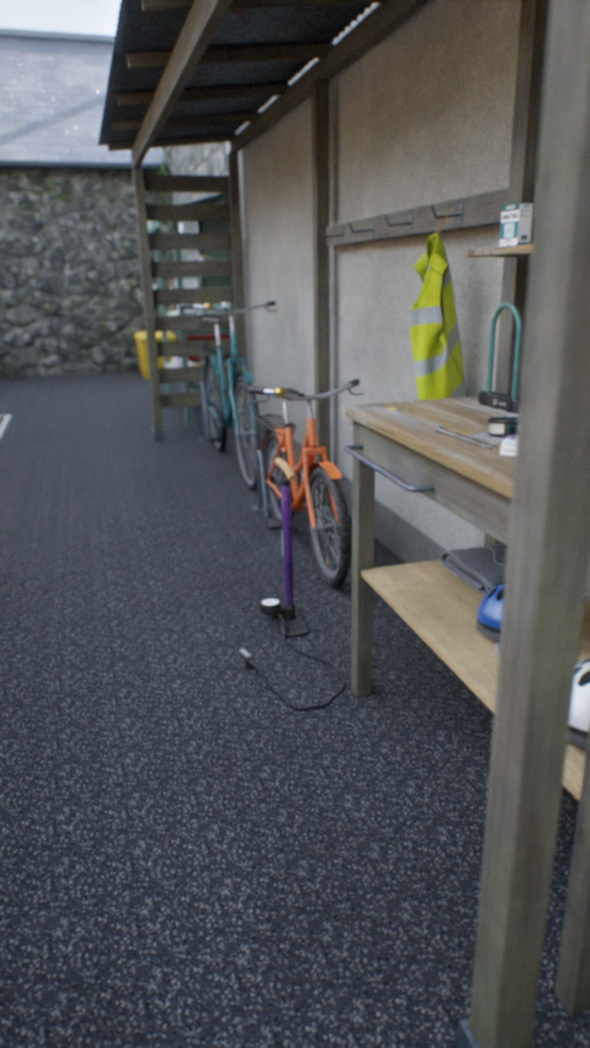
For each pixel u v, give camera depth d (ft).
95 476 15.637
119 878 5.118
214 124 14.978
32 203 30.034
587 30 2.165
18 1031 4.084
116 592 9.808
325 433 12.862
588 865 3.786
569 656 2.886
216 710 7.086
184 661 8.005
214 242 18.045
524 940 3.343
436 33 8.174
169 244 17.761
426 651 8.117
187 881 5.081
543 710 2.935
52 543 11.689
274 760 6.336
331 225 12.129
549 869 3.242
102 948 4.583
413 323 7.878
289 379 15.675
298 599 9.487
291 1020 4.116
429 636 5.528
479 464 4.369
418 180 8.971
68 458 17.271
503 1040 3.529
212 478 15.301
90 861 5.272
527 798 3.064
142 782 6.091
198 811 5.747
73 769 6.270
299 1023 4.099
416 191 9.054
